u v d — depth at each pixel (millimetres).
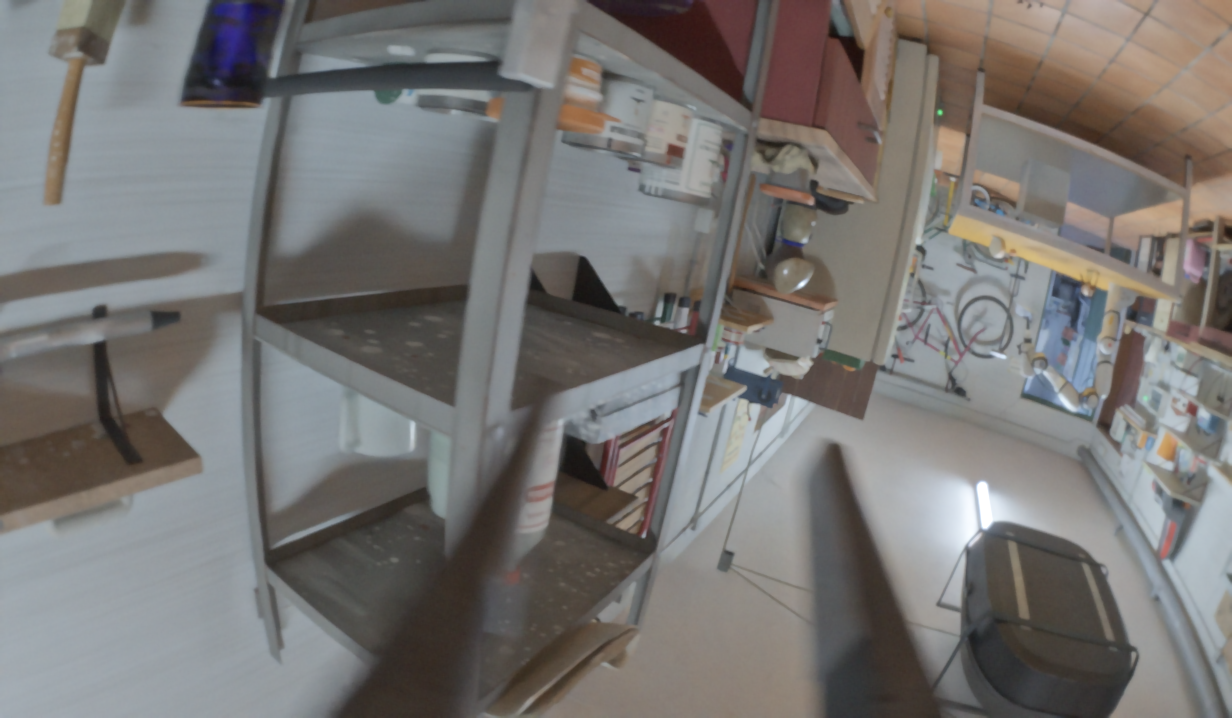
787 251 1531
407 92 687
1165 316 3322
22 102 297
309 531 879
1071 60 1653
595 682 1953
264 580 745
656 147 721
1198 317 3011
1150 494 3532
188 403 634
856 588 75
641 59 547
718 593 2619
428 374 656
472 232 1049
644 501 1966
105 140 426
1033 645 1462
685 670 2088
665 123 714
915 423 5871
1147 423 4001
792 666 2174
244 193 633
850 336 2552
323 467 882
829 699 70
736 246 2168
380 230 863
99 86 390
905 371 6594
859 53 1479
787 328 2230
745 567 2865
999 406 6122
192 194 564
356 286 854
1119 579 3002
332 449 892
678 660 2140
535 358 791
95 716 475
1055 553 2111
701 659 2163
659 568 2673
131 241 504
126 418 535
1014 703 1362
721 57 919
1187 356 2960
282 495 815
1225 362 1973
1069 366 6751
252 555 775
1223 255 2150
